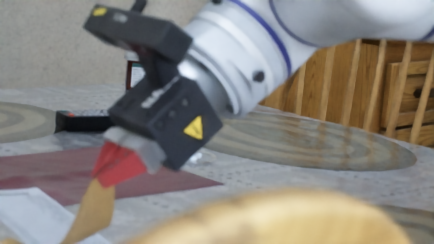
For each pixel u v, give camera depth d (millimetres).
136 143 989
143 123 982
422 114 1938
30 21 2543
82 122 1574
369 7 889
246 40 1011
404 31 966
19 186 1264
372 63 2776
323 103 2080
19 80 2550
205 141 1016
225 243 486
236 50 1008
